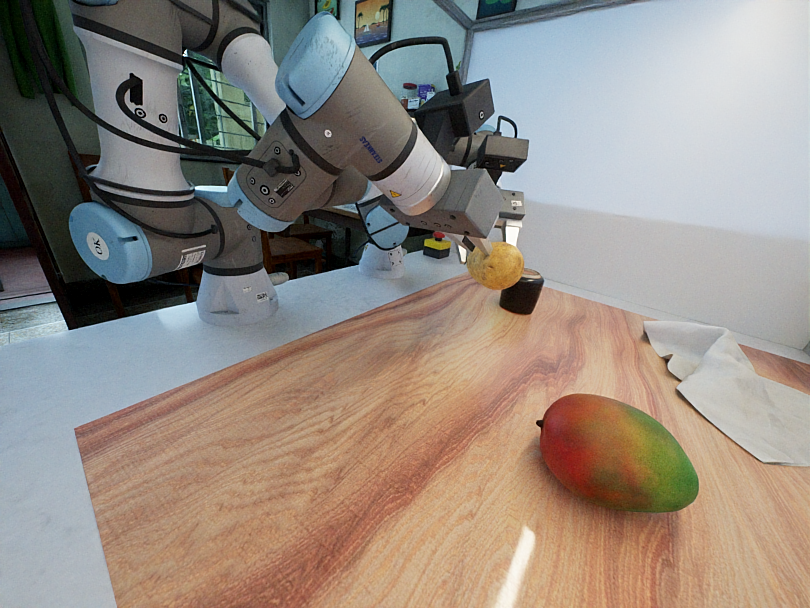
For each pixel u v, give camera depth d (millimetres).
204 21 282
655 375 462
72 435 271
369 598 189
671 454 230
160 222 316
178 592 182
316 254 1971
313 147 217
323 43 174
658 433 238
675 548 234
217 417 304
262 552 205
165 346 404
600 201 758
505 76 820
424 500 249
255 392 342
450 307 621
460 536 226
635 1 628
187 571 191
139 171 292
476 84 275
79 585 181
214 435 285
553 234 848
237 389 343
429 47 1849
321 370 390
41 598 174
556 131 778
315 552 208
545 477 280
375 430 310
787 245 584
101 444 265
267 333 460
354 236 2762
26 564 187
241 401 327
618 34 657
